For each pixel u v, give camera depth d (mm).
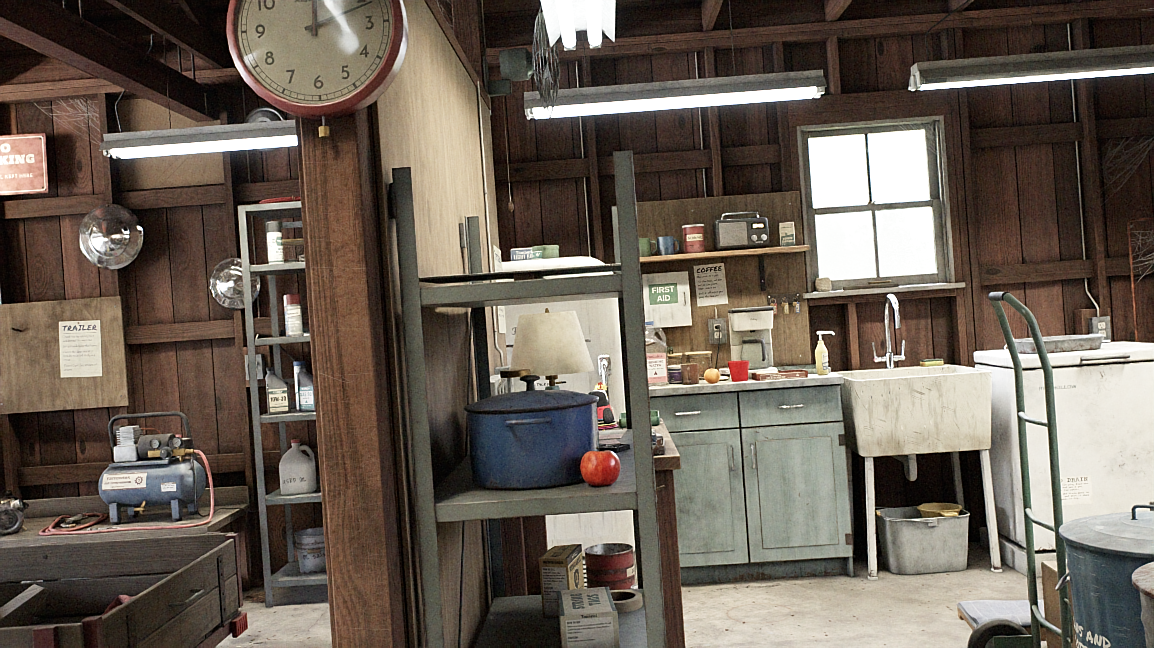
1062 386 4397
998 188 5169
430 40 2304
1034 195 5163
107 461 5303
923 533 4562
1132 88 5147
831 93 5140
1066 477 4397
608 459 1769
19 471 5269
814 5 5170
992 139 5123
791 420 4595
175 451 4765
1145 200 5147
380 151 1697
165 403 5294
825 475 4589
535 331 2675
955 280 5087
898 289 5040
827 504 4589
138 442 4884
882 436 4516
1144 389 4387
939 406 4502
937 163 5168
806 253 5106
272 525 5278
